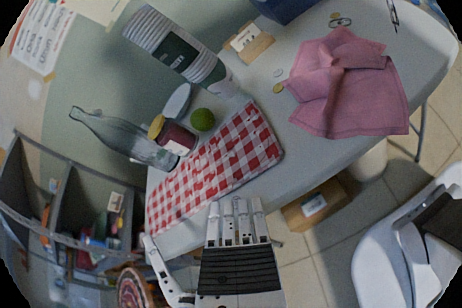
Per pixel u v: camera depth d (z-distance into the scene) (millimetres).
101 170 1003
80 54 513
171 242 389
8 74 333
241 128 360
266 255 167
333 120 238
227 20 582
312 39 330
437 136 514
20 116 545
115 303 2050
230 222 232
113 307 2069
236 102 425
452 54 93
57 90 573
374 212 666
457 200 141
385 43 206
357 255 385
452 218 120
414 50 162
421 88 151
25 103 519
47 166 854
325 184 755
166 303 695
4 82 337
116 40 533
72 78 569
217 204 266
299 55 339
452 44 81
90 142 835
